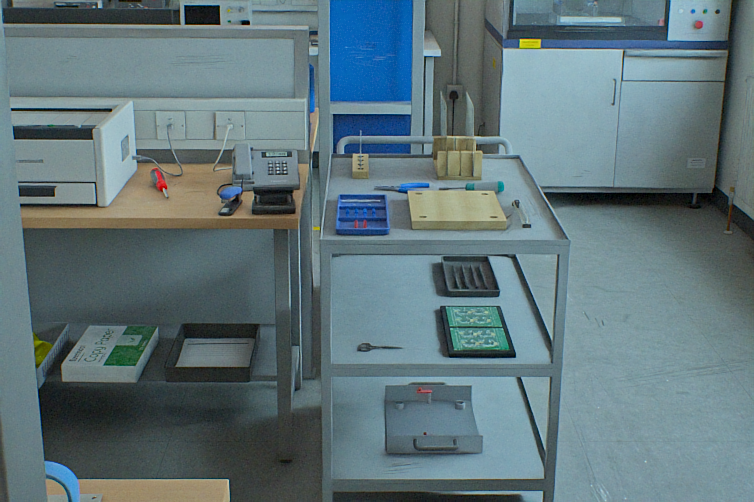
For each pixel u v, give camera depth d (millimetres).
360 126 3512
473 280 3152
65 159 2924
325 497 2679
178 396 3575
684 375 3766
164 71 3387
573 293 4520
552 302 4419
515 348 2696
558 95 5507
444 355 2652
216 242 3558
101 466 3140
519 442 2875
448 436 2802
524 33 5410
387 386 3082
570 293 4520
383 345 2707
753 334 4119
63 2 5719
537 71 5469
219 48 3369
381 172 3114
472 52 6300
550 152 5596
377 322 2849
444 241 2485
